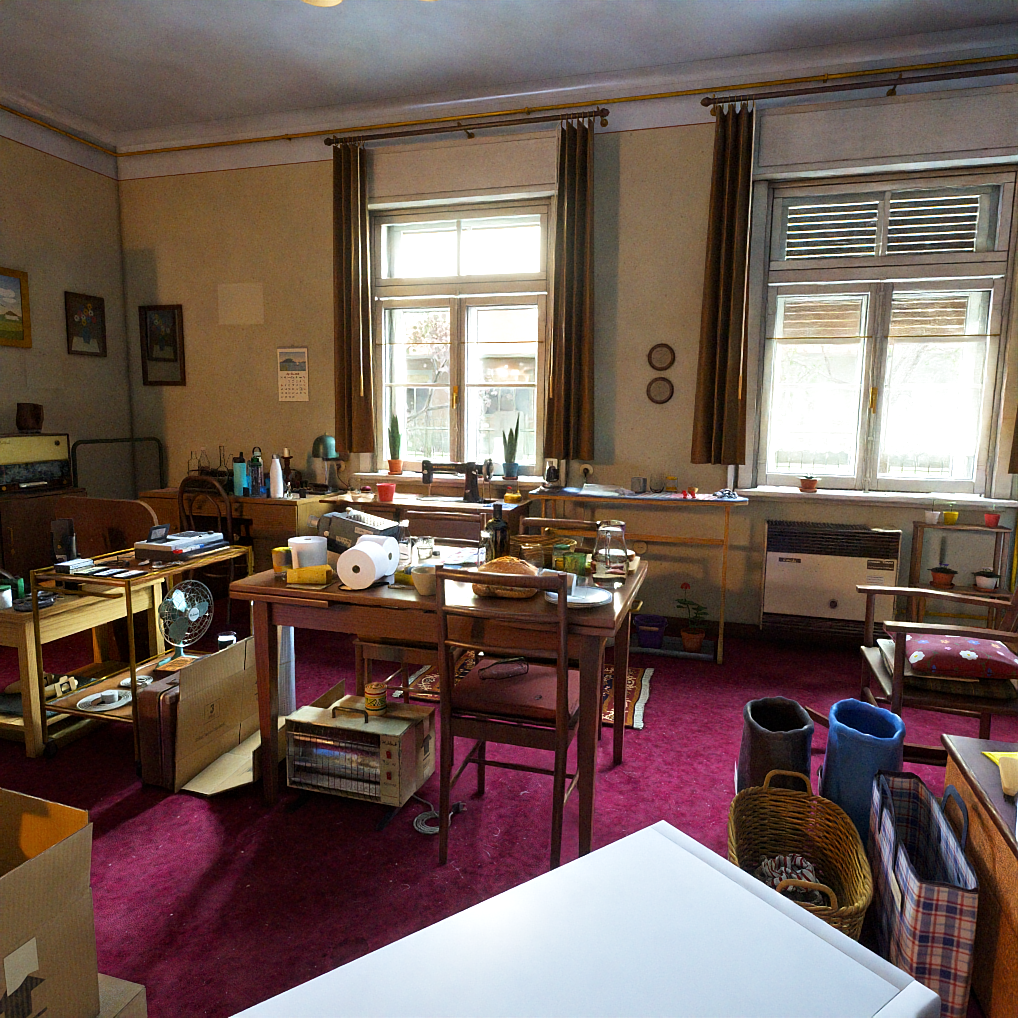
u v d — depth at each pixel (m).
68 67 3.996
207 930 1.792
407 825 2.256
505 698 2.063
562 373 4.025
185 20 3.494
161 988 1.612
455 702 2.073
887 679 2.443
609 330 4.194
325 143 4.321
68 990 1.136
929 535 3.840
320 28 3.550
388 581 2.265
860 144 3.611
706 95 3.893
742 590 4.155
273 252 4.763
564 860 2.091
